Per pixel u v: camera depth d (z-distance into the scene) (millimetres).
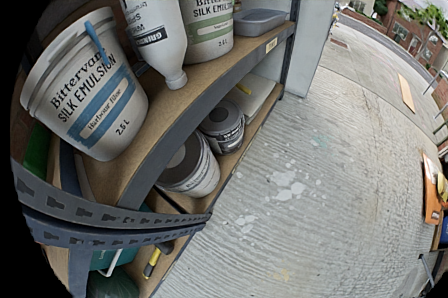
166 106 173
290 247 414
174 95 184
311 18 408
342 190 525
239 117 430
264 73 837
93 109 76
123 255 210
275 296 282
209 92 197
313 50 539
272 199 528
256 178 578
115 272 152
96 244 55
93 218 61
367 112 784
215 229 461
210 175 382
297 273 342
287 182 564
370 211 444
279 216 489
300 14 416
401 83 1112
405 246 243
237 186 560
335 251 374
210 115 437
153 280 229
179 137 178
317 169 589
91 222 57
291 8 393
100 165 121
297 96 842
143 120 158
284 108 786
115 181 112
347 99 845
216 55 232
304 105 800
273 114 762
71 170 89
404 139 650
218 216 491
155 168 152
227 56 241
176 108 170
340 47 1449
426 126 723
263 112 641
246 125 603
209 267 365
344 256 350
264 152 643
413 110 818
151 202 417
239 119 428
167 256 308
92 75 63
